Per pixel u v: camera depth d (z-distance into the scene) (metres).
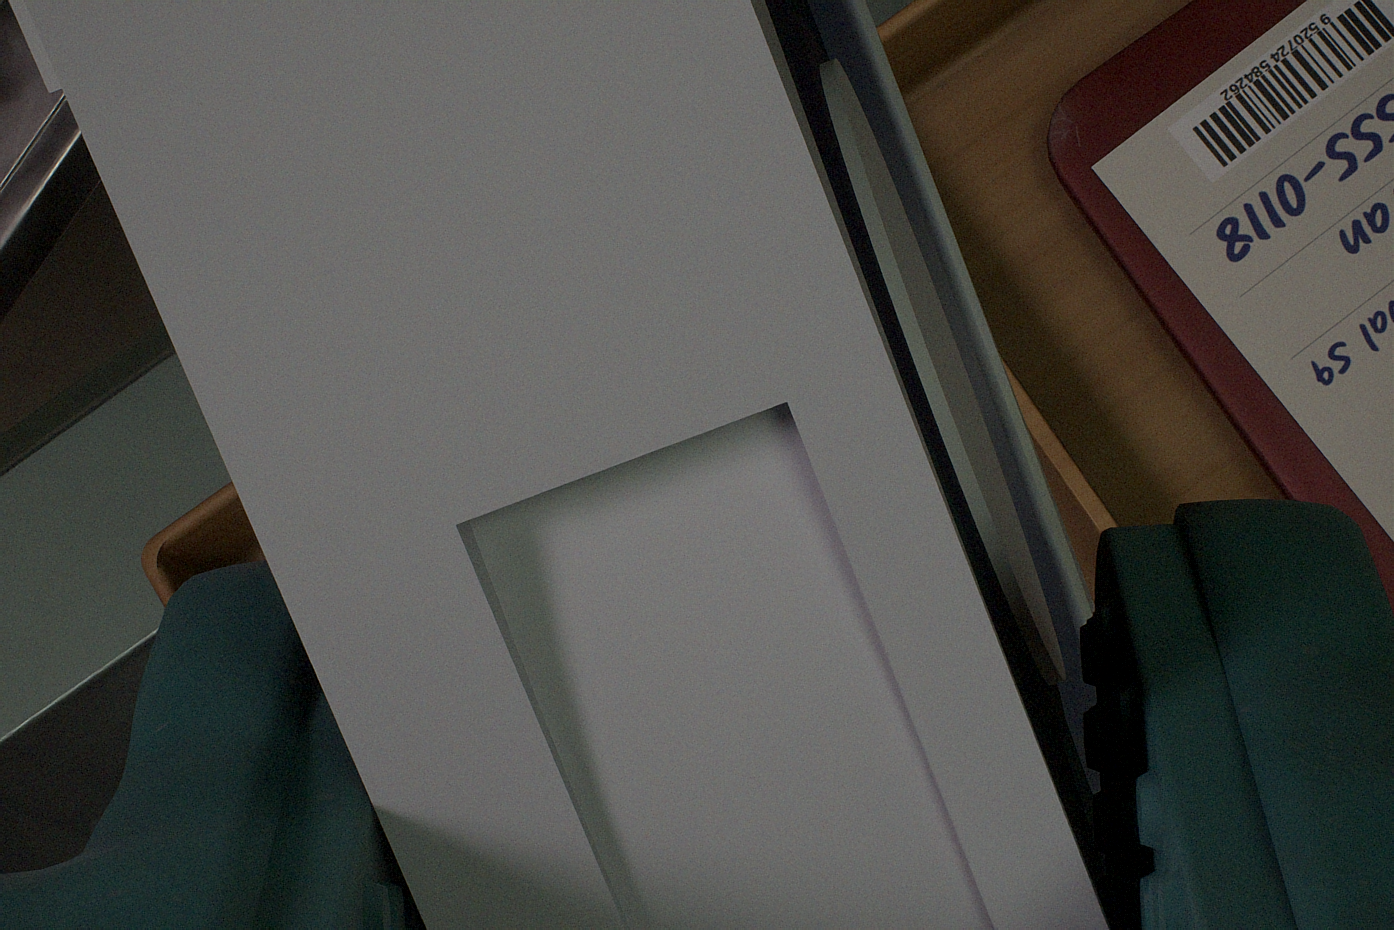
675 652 0.150
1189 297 0.569
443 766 0.150
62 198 1.133
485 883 0.151
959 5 0.586
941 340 0.208
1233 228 0.569
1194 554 0.166
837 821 0.151
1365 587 0.163
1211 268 0.568
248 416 0.146
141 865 0.144
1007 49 0.597
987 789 0.150
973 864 0.151
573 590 0.150
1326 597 0.161
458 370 0.146
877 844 0.152
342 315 0.145
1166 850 0.147
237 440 0.147
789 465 0.149
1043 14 0.597
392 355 0.146
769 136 0.143
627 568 0.150
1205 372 0.566
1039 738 0.199
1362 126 0.568
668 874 0.152
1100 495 0.575
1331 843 0.139
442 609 0.148
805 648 0.150
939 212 0.265
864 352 0.145
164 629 0.169
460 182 0.144
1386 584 0.551
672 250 0.144
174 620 0.169
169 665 0.164
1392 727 0.150
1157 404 0.576
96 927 0.140
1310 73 0.572
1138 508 0.573
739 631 0.150
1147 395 0.577
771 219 0.144
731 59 0.143
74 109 0.144
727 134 0.143
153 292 0.145
